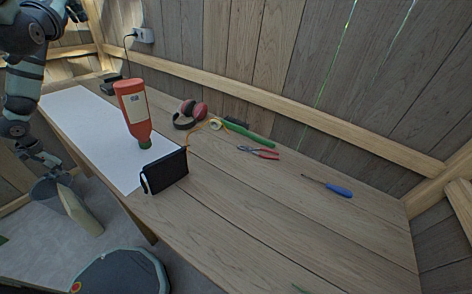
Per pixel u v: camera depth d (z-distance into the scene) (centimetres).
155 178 46.0
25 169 108.5
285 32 55.6
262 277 36.5
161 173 46.8
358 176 68.1
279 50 59.9
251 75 71.3
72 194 96.4
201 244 40.7
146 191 46.1
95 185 140.1
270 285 35.3
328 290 35.3
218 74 79.7
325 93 59.3
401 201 58.6
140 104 52.1
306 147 75.1
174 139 70.4
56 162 48.2
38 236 100.8
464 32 33.5
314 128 68.6
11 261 86.9
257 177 60.4
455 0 31.4
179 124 73.2
